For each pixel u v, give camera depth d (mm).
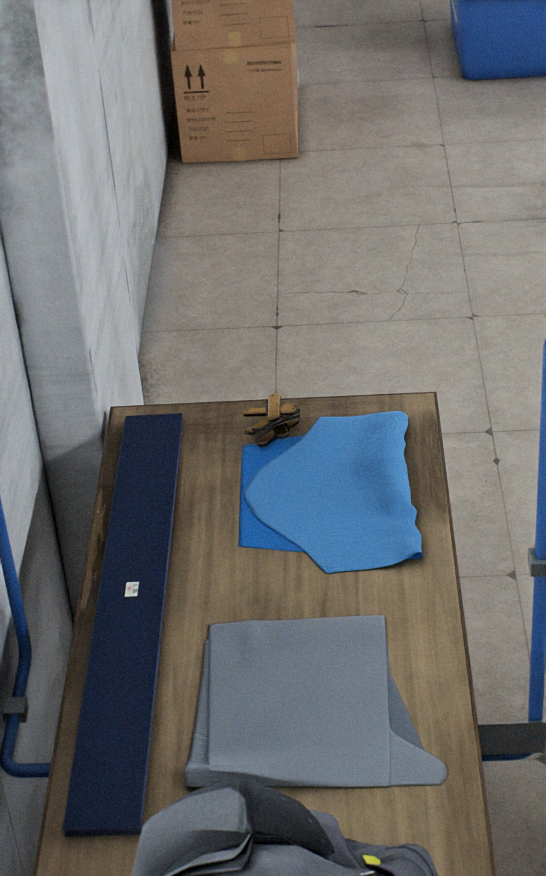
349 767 2267
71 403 2946
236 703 2384
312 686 2403
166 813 1762
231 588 2599
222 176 5349
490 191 5147
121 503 2771
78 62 2910
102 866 2157
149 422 2963
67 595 3225
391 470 2777
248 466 2862
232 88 5282
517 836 3036
